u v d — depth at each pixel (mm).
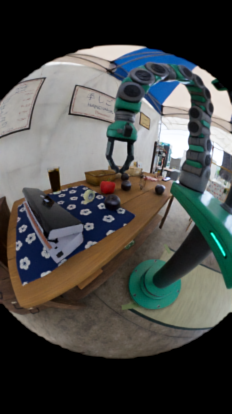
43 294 89
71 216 223
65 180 735
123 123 198
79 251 216
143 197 544
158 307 414
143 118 975
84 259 200
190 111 224
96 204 428
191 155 352
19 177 403
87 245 237
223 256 110
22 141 320
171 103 1041
